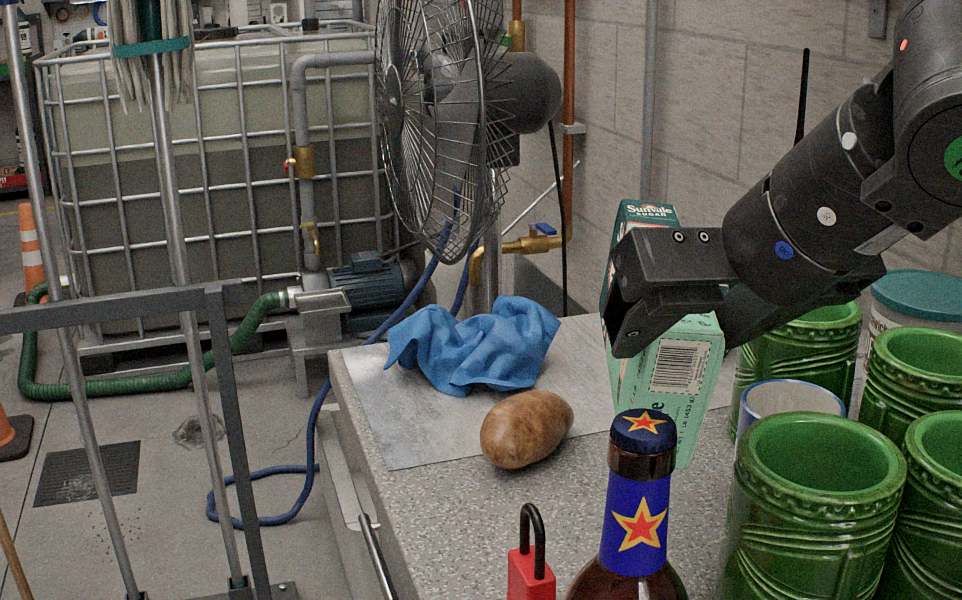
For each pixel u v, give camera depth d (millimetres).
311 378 2868
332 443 1995
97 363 2818
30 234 3404
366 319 2780
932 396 560
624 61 1471
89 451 1452
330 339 2717
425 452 731
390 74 1109
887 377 586
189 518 2118
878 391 599
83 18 5516
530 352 836
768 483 448
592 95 1618
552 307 1974
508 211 2194
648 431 322
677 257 357
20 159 5330
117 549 1550
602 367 881
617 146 1548
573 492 674
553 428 702
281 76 2678
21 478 2263
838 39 941
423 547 611
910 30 273
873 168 289
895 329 633
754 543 468
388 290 2771
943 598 459
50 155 2593
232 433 1458
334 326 2705
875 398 603
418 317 851
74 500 2171
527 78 1104
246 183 2773
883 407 589
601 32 1539
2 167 5456
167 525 2087
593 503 659
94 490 2220
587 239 1738
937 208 277
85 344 2813
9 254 4230
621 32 1464
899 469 451
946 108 242
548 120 1156
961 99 238
